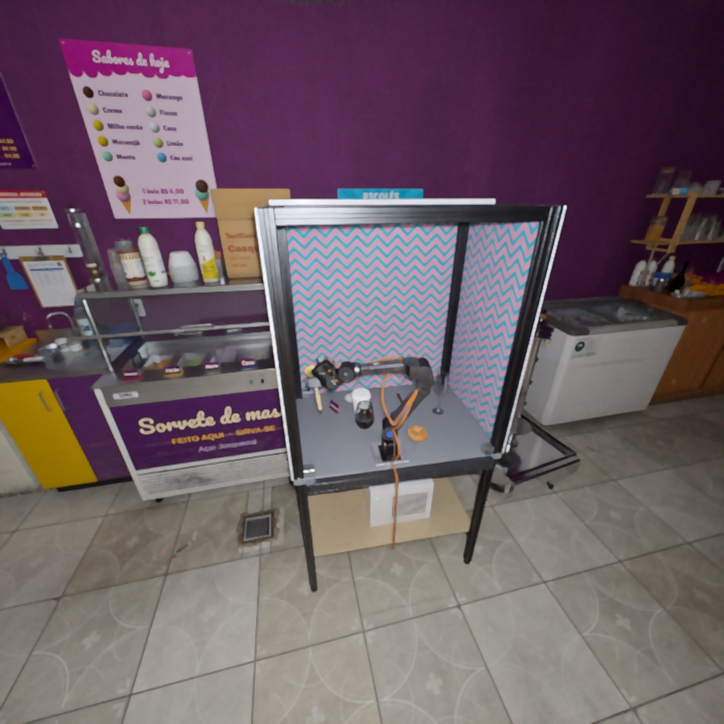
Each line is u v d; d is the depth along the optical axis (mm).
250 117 1882
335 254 1457
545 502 2042
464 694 1254
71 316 2129
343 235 1427
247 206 1652
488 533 1855
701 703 1230
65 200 1863
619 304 2907
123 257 1604
